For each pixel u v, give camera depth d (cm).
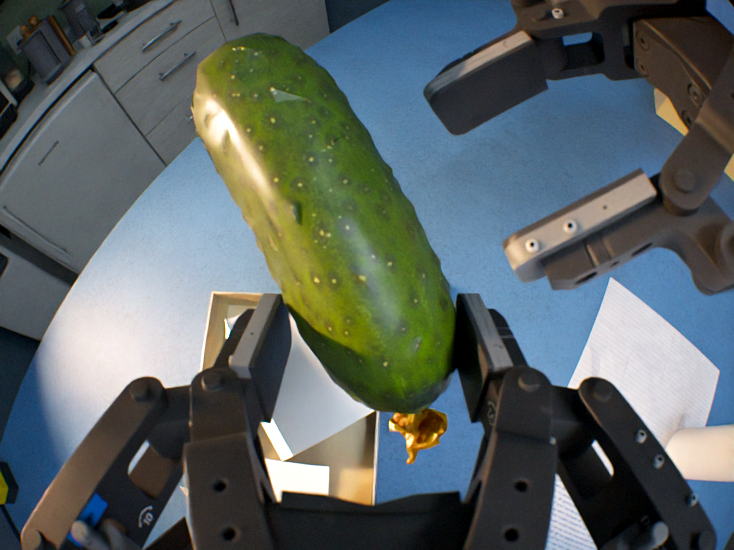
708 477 20.0
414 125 50.6
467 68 8.2
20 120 52.0
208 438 5.8
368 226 8.5
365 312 8.5
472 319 9.5
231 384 7.2
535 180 46.0
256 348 8.4
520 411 6.4
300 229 8.5
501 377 8.0
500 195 45.3
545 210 44.1
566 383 35.9
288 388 30.2
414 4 67.0
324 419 29.6
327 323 8.9
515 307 39.7
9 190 53.4
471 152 48.2
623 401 6.1
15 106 56.3
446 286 10.1
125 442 5.4
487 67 7.9
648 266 40.1
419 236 9.7
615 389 6.5
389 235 8.7
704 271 5.0
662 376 34.4
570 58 8.2
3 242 69.0
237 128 8.4
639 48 6.0
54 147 61.9
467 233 43.5
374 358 8.7
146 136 95.2
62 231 78.2
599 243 6.1
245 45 8.3
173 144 107.8
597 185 45.4
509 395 6.8
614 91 54.1
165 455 7.0
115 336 41.3
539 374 7.3
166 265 44.6
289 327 11.7
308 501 5.0
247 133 8.3
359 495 33.0
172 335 40.9
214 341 37.6
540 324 38.7
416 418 11.3
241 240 45.1
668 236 5.5
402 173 47.3
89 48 59.1
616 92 54.0
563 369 36.5
